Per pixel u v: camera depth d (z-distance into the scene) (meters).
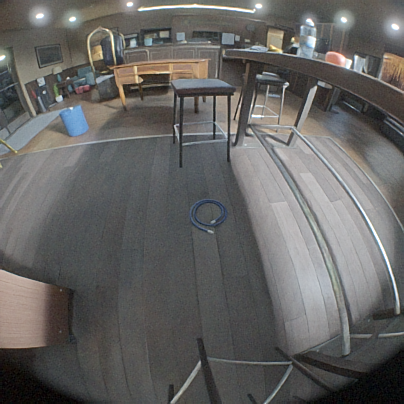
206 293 0.641
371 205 0.960
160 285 0.667
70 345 0.306
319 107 2.644
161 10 2.762
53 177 1.204
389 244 0.668
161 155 1.400
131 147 1.499
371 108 2.875
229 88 0.872
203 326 0.508
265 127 1.334
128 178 1.200
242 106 1.180
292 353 0.322
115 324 0.479
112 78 2.564
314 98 2.731
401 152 1.742
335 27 1.271
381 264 0.579
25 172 1.258
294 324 0.462
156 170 1.263
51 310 0.348
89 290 0.598
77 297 0.552
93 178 1.198
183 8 2.770
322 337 0.351
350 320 0.373
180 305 0.592
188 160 1.350
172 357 0.367
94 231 0.868
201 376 0.272
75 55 3.427
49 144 1.644
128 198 1.063
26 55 1.717
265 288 0.641
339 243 0.773
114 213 0.972
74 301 0.530
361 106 3.183
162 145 1.512
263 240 0.847
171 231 0.897
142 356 0.355
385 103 0.155
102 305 0.548
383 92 0.149
